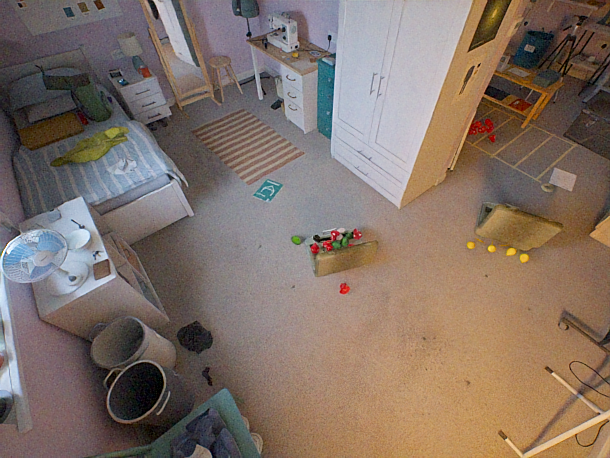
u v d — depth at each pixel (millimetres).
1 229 1658
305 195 2946
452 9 1565
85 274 1591
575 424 1771
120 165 2313
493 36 1817
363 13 2007
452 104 2072
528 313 2186
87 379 1567
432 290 2308
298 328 2145
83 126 2781
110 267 1634
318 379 1940
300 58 3140
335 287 2336
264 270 2439
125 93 3222
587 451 1693
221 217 2790
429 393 1881
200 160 3296
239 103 4001
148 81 3288
